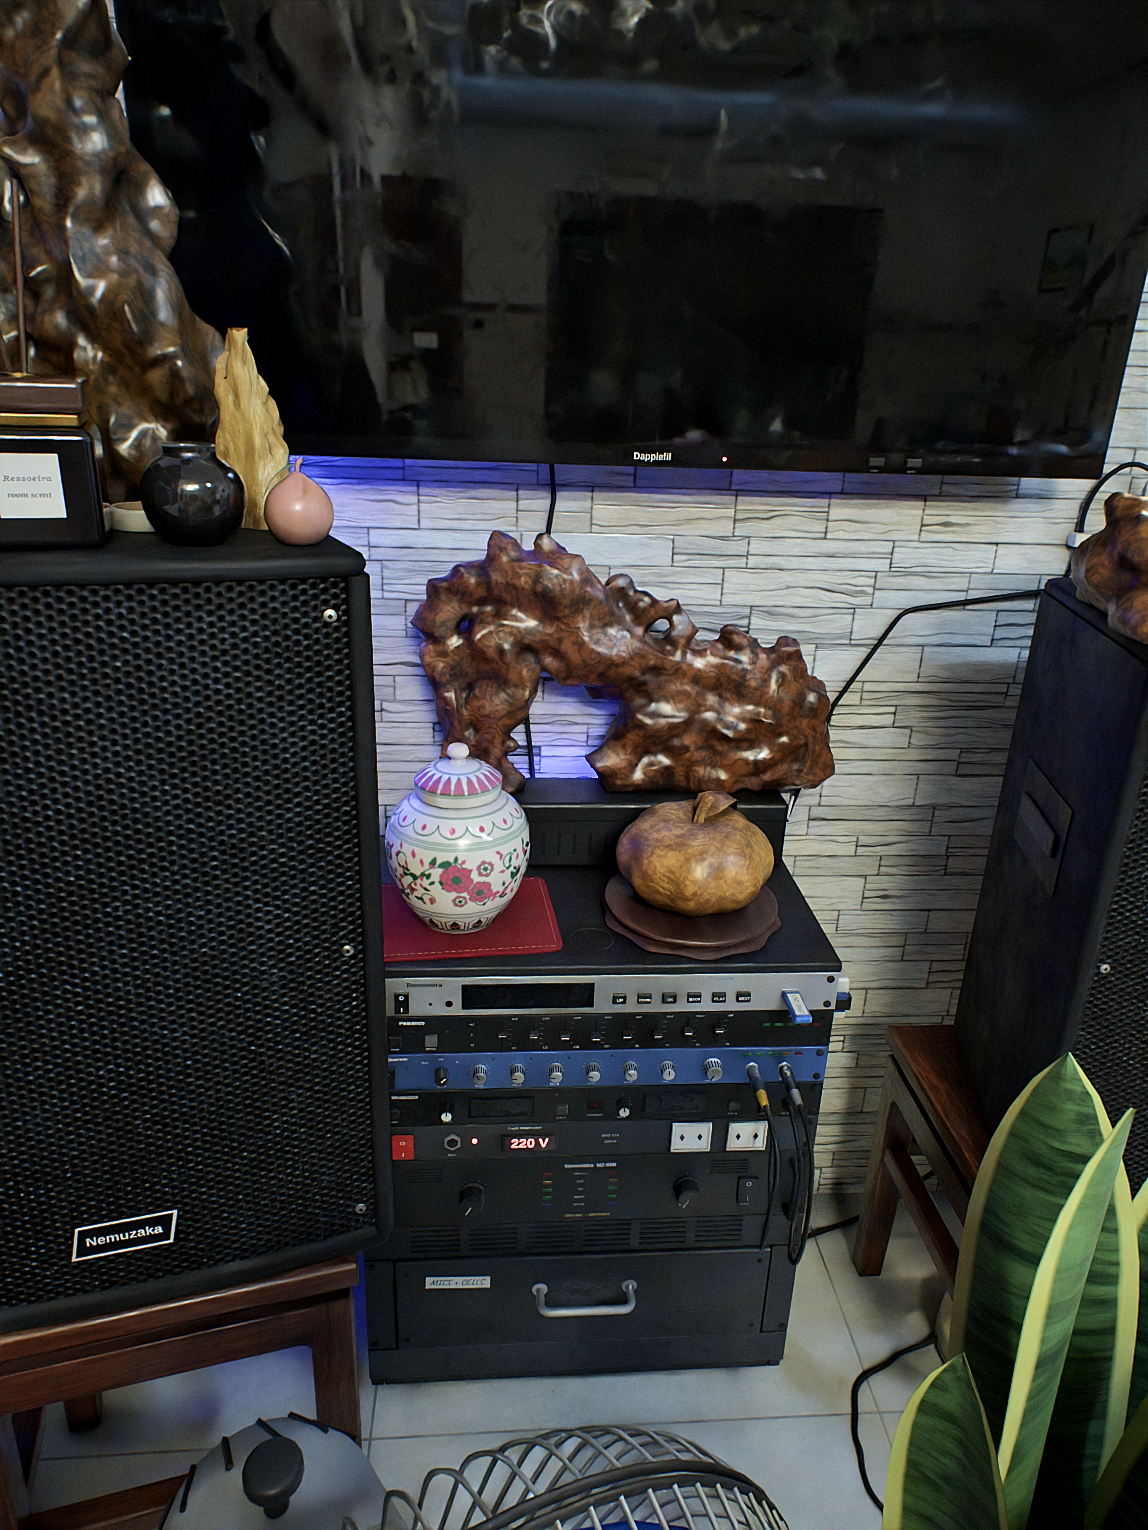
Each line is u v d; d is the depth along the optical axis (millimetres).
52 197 683
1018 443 1069
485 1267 1117
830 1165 1526
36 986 680
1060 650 1003
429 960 988
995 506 1181
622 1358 1190
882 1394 1250
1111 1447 422
